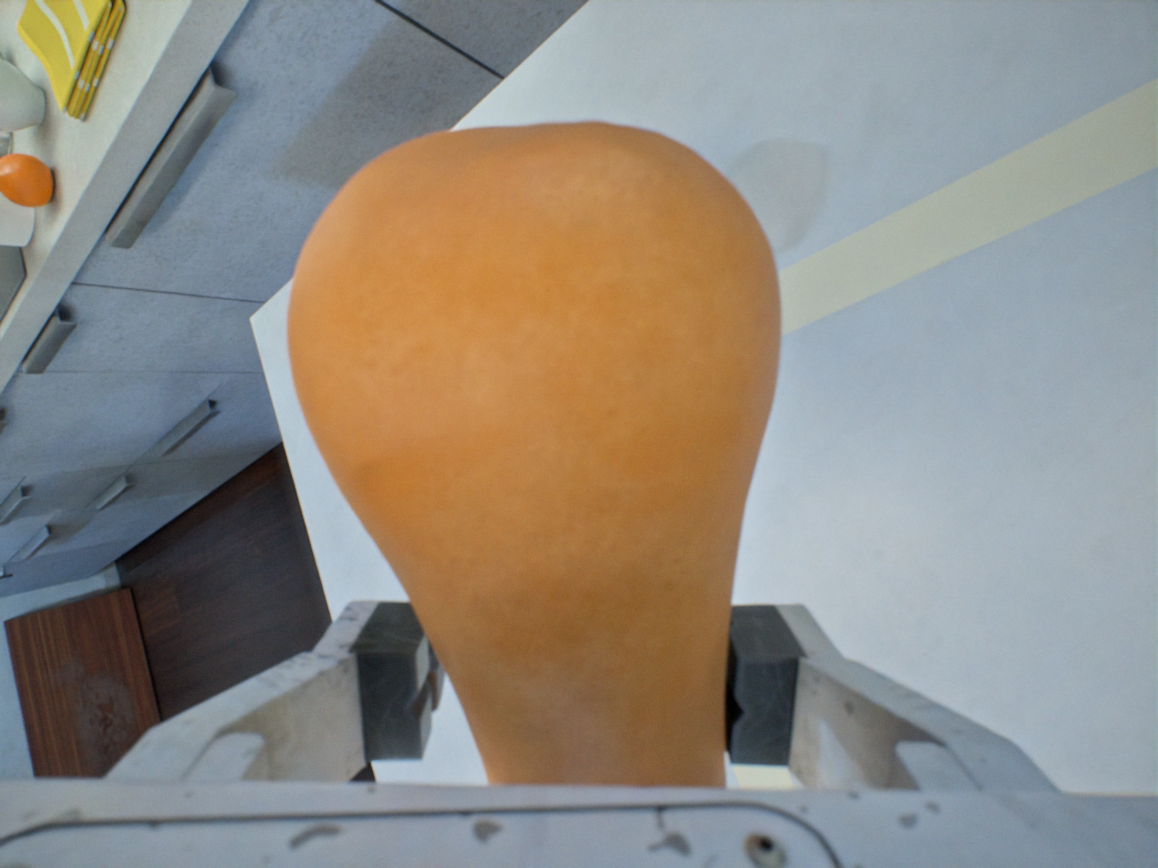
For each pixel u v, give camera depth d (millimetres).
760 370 70
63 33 655
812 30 359
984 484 325
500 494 62
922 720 70
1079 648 307
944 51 323
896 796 51
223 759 64
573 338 57
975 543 329
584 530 63
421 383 60
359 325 62
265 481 2198
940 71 325
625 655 69
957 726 69
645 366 60
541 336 57
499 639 69
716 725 82
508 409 59
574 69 451
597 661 69
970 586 332
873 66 342
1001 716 328
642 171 62
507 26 703
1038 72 302
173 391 1308
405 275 60
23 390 1090
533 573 65
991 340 320
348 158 818
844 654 371
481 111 503
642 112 423
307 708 78
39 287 824
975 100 317
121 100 628
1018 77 307
